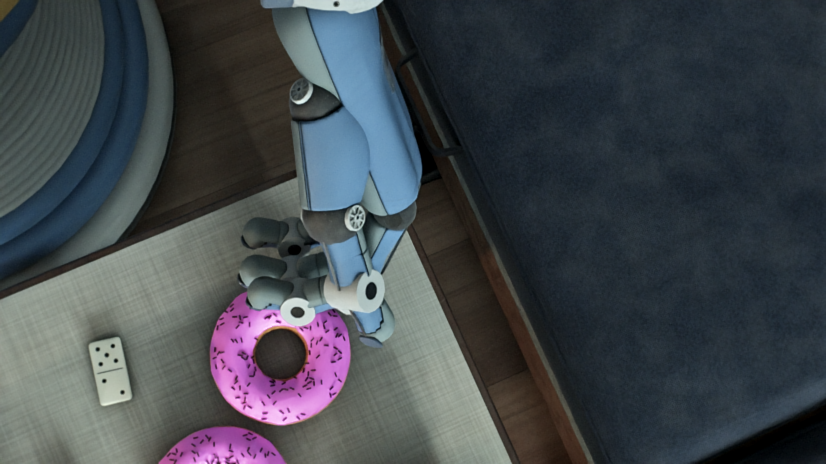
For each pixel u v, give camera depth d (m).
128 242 1.017
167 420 0.997
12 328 0.996
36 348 0.995
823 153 1.422
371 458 1.009
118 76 1.556
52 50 1.422
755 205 1.405
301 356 1.016
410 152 0.889
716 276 1.385
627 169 1.399
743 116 1.423
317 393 0.979
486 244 1.557
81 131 1.523
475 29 1.399
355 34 0.817
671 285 1.378
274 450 0.973
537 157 1.387
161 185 1.771
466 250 1.802
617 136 1.404
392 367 1.023
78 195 1.569
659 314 1.371
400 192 0.869
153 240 1.019
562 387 1.431
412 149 0.894
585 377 1.367
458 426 1.021
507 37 1.401
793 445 1.383
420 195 1.808
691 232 1.393
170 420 0.997
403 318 1.030
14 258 1.553
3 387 0.988
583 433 1.426
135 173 1.649
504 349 1.785
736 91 1.426
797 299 1.389
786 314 1.385
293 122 0.841
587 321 1.365
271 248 1.028
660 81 1.418
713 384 1.365
